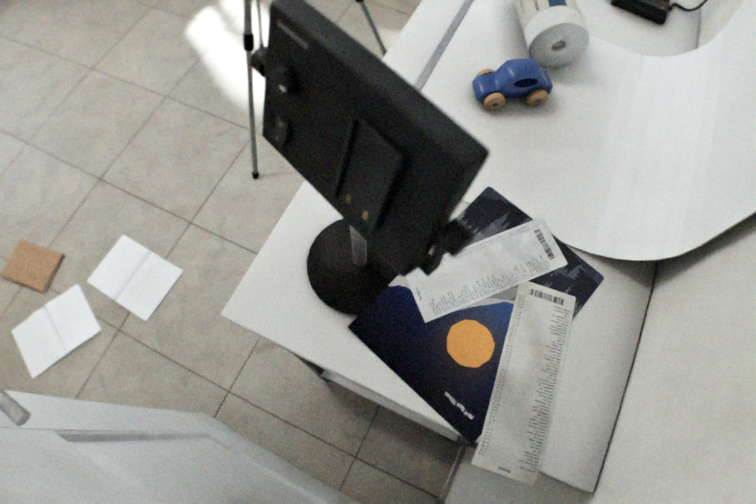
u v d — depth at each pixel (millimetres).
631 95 706
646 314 579
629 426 496
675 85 677
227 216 1588
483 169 648
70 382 1361
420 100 272
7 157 1670
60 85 1809
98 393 1353
